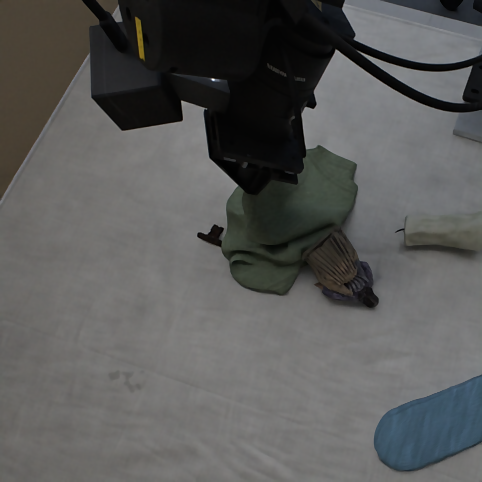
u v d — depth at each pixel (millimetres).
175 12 186
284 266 519
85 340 510
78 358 505
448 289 523
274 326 513
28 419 488
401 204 551
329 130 578
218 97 281
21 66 528
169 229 544
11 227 547
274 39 237
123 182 561
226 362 503
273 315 516
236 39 212
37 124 571
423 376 497
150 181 561
